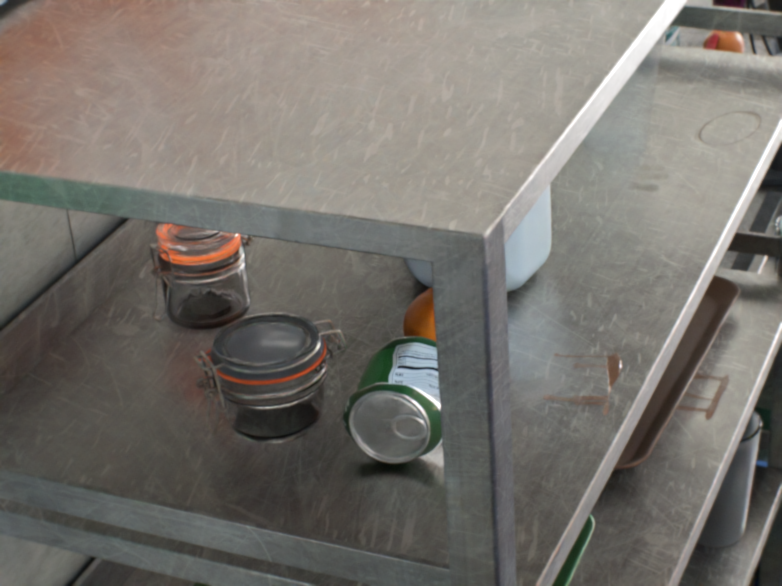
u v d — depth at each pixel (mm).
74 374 1265
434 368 1158
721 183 1473
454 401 878
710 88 1656
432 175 882
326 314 1319
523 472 1122
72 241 1331
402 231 838
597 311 1296
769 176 2257
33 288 1288
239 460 1155
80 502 1067
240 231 879
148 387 1243
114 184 899
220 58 1048
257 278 1377
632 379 1211
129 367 1269
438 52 1032
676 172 1497
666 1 1089
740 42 2608
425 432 1115
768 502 1913
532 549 1050
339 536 1074
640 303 1303
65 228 1317
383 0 1120
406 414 1115
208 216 882
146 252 1409
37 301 1275
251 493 1121
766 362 1696
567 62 1006
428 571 975
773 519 1916
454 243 829
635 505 1504
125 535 1088
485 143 912
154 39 1086
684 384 1631
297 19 1099
